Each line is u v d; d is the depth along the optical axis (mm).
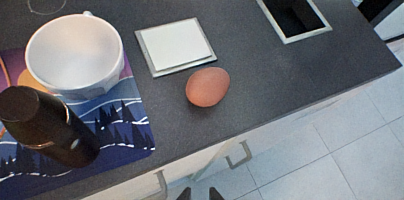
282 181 1301
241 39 463
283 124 555
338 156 1407
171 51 416
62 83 357
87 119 358
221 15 480
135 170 342
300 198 1279
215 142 385
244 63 442
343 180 1353
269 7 546
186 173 637
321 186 1321
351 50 494
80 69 377
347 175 1368
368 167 1407
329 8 535
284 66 453
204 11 477
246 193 1249
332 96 461
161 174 414
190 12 471
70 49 372
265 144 863
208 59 427
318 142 1423
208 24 466
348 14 537
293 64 457
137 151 350
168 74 407
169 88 400
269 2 529
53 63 355
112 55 379
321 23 516
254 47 460
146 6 461
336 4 544
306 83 444
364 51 499
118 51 354
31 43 313
